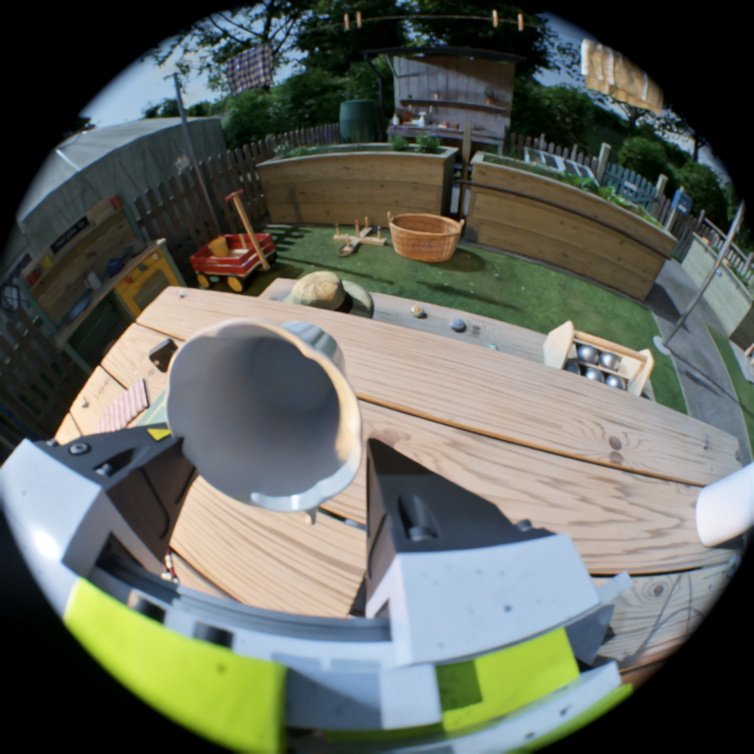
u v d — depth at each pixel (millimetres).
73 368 1082
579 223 1488
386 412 327
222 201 1988
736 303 1196
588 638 132
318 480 81
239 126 4568
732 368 1140
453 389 342
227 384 91
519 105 2823
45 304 728
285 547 235
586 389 331
